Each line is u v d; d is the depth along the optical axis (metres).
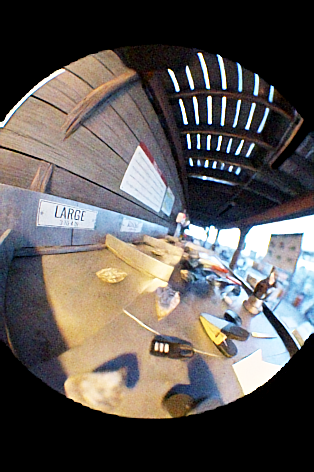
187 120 0.544
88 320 0.078
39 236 0.133
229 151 0.701
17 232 0.074
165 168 0.732
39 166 0.096
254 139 0.289
